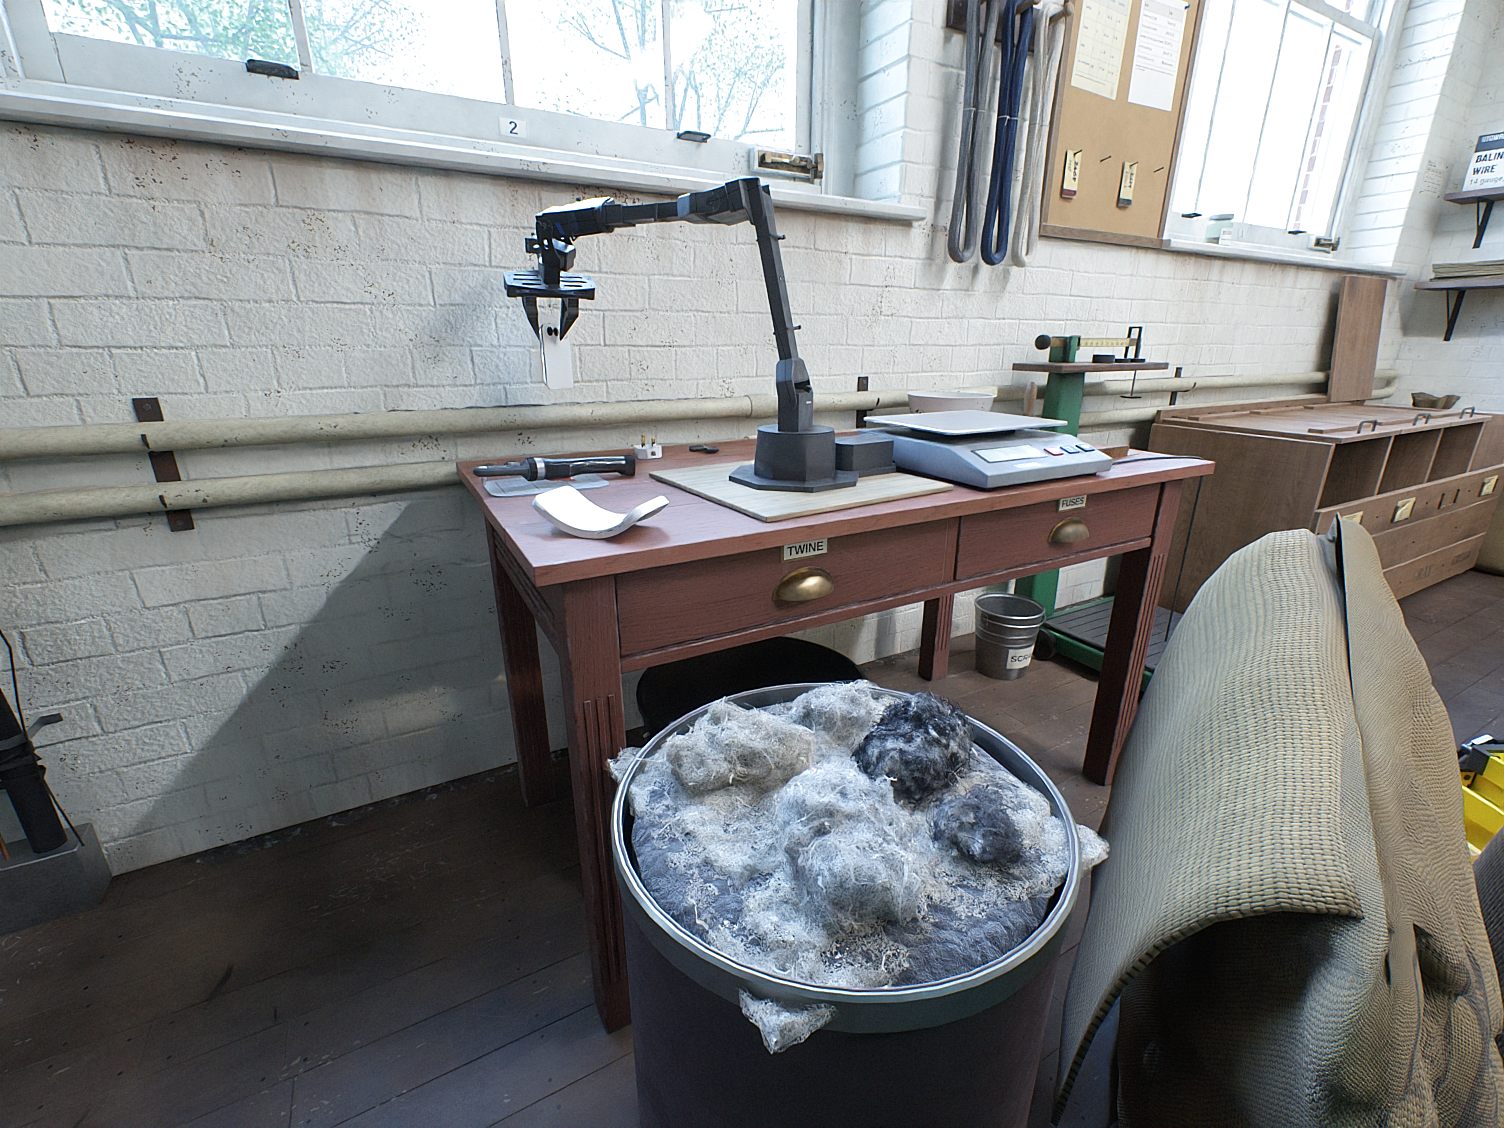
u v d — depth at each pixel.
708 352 1.568
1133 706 1.495
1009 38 1.652
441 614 1.436
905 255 1.764
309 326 1.185
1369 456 2.196
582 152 1.523
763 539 0.833
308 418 1.173
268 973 1.080
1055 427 2.007
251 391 1.170
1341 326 2.866
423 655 1.441
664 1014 0.503
